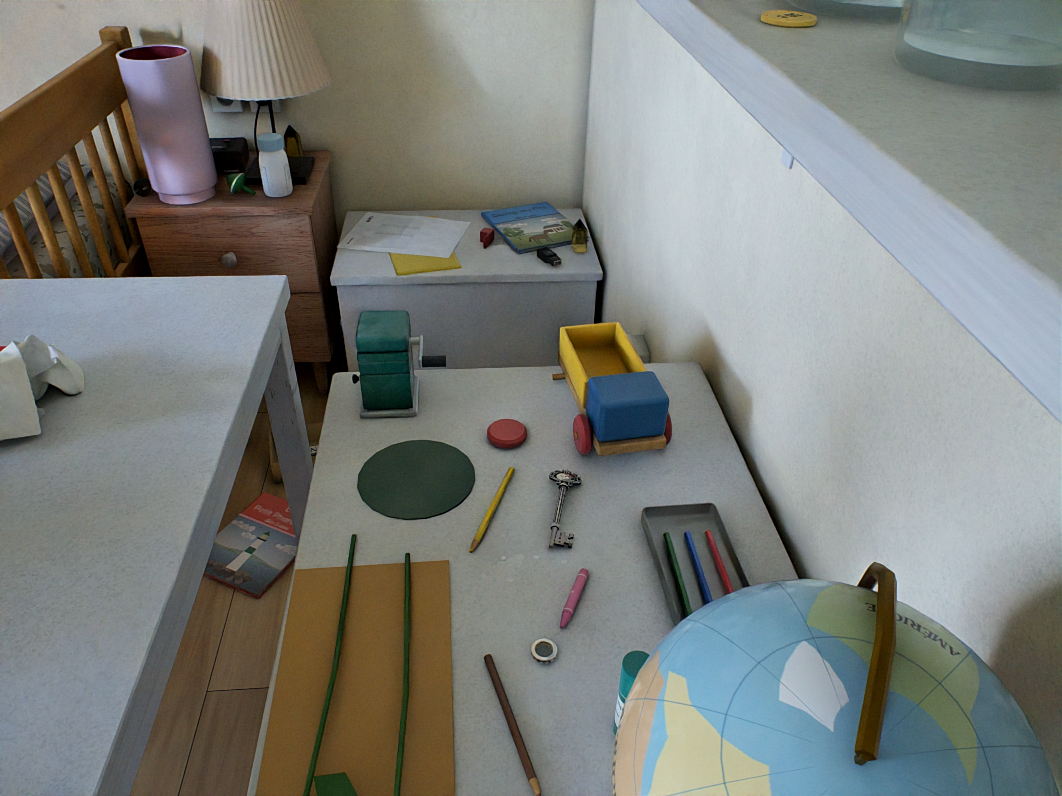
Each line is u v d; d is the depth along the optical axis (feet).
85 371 2.906
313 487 2.865
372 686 2.212
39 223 4.719
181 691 4.599
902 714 1.014
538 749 2.080
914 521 1.963
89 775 1.698
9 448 2.551
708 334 3.569
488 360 6.405
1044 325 0.515
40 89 4.738
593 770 2.037
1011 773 1.009
